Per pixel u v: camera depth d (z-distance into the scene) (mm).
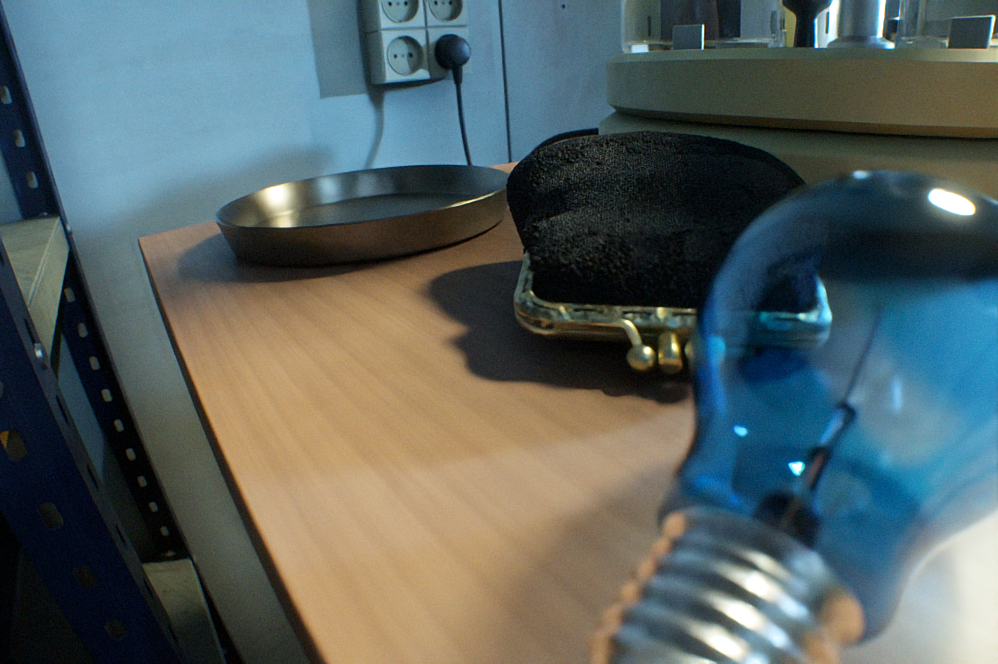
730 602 56
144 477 614
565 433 131
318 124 627
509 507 109
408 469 122
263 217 340
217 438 136
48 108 473
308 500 114
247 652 777
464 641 82
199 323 205
